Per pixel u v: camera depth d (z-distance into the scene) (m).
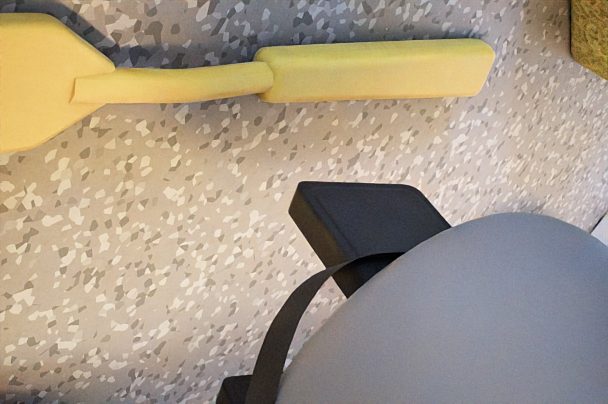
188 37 0.184
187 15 0.180
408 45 0.226
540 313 0.083
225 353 0.262
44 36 0.150
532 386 0.078
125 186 0.196
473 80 0.248
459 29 0.248
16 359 0.203
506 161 0.314
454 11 0.241
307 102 0.222
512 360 0.080
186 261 0.225
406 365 0.085
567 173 0.359
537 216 0.096
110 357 0.227
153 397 0.250
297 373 0.095
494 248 0.090
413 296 0.089
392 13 0.224
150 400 0.250
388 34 0.228
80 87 0.160
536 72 0.292
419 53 0.225
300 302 0.103
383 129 0.251
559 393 0.077
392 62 0.218
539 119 0.313
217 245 0.230
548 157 0.337
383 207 0.121
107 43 0.170
